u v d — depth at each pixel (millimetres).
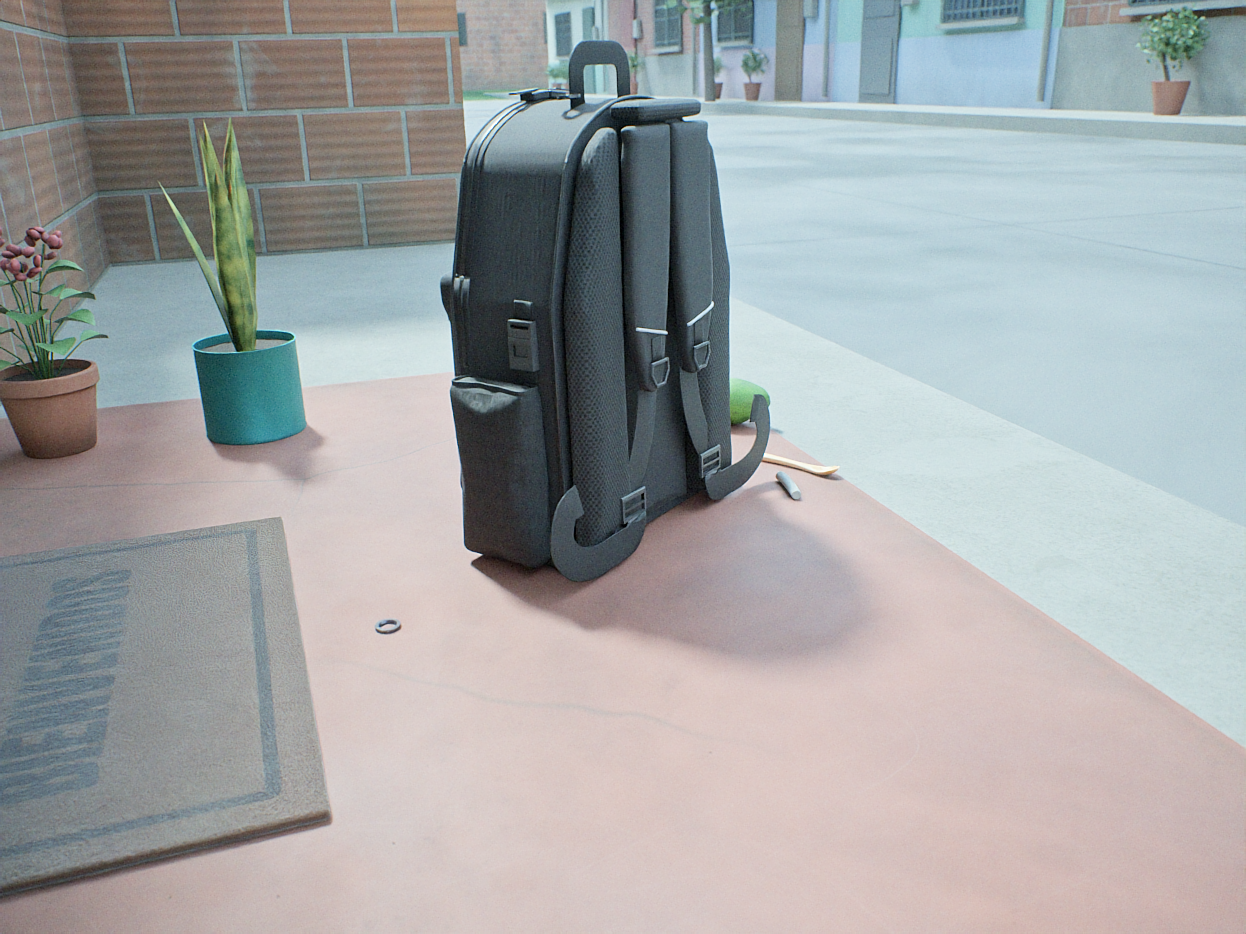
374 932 675
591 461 1106
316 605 1099
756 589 1108
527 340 1073
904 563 1157
